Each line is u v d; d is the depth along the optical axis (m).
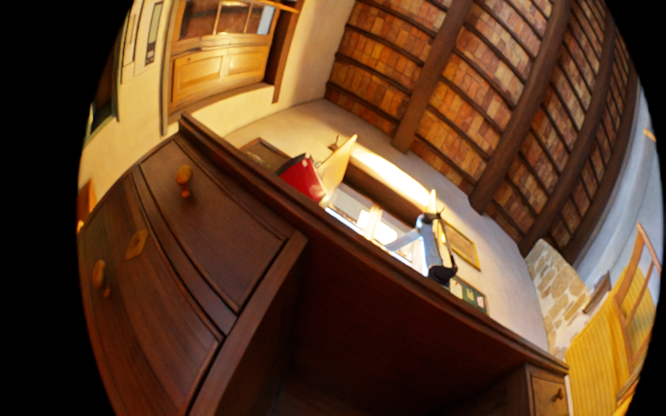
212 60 0.890
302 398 0.567
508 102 2.274
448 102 2.690
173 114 0.748
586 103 1.437
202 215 0.187
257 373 0.221
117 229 0.072
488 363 0.301
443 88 2.611
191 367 0.093
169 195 0.165
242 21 1.743
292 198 0.255
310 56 2.109
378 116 3.110
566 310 1.522
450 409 0.428
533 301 2.141
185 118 0.240
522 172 2.730
